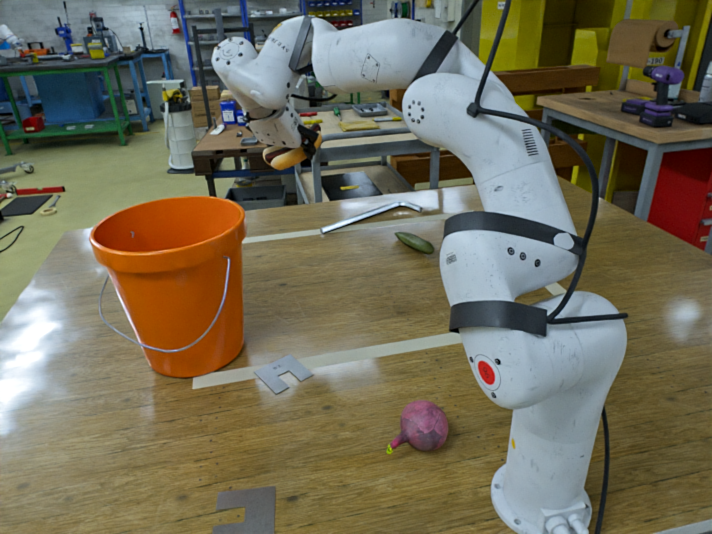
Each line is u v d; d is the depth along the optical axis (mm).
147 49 8032
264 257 1396
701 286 1170
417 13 7538
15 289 2982
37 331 1120
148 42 8460
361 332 1065
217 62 850
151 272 811
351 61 678
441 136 585
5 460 802
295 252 1415
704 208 2572
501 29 542
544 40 4758
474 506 695
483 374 534
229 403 893
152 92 7095
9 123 6396
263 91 817
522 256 514
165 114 4623
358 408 869
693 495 698
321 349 1019
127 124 6243
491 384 526
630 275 1228
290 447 800
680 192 2675
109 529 688
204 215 1032
